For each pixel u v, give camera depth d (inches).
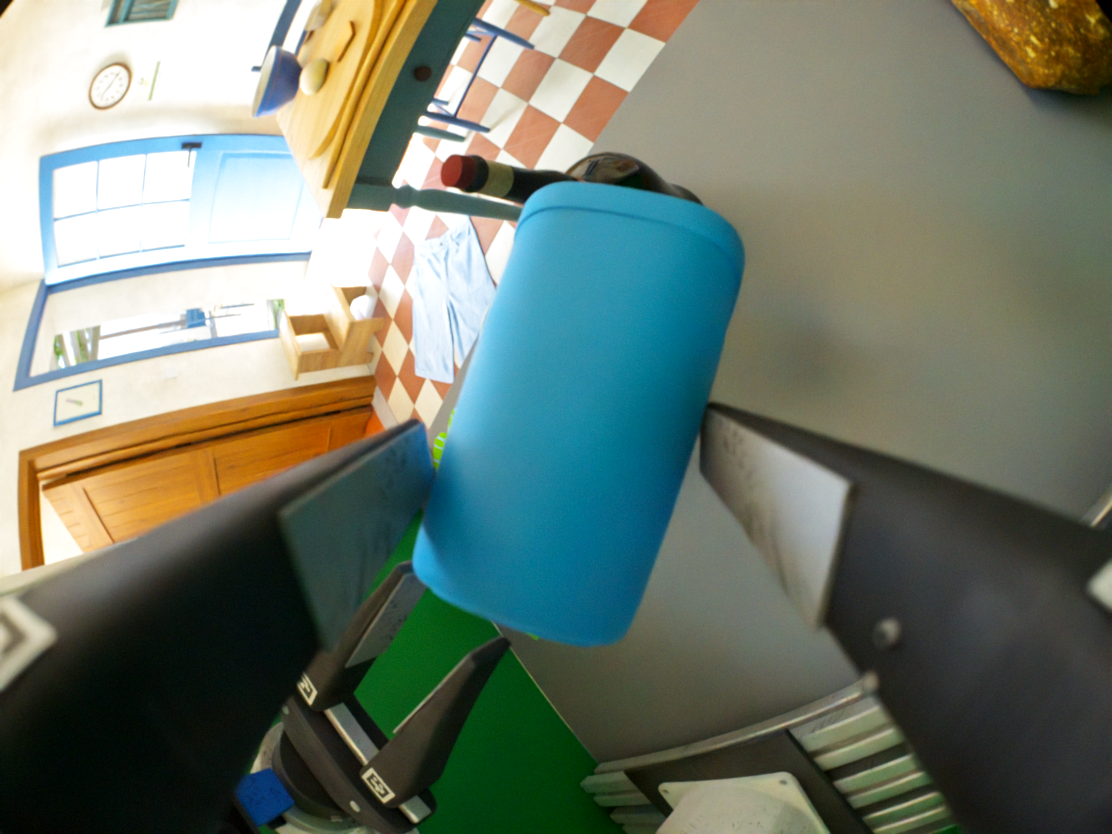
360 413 91.59
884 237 6.62
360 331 81.07
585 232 3.71
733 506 3.09
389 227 77.29
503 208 42.21
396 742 4.79
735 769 9.13
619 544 3.02
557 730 16.29
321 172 29.37
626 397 3.18
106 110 35.81
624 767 13.87
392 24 19.90
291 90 32.27
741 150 8.13
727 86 7.77
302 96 30.33
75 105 27.65
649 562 3.29
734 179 8.46
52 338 56.64
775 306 8.63
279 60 28.12
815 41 5.93
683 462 3.46
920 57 4.42
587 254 3.61
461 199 38.07
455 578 2.92
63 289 53.83
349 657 5.32
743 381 9.51
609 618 3.00
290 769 5.62
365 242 84.78
